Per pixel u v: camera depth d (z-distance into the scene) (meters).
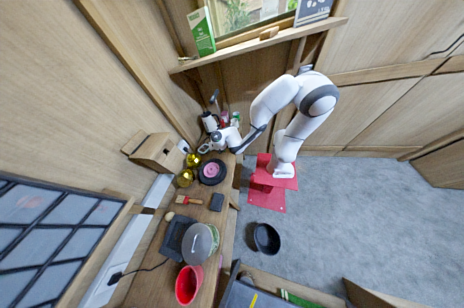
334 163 1.442
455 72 0.617
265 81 0.886
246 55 0.772
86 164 0.384
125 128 0.500
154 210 0.622
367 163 1.338
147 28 0.582
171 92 0.767
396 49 0.601
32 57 0.279
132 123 0.529
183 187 0.789
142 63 0.565
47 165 0.308
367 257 0.883
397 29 0.546
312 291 0.784
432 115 0.827
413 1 0.473
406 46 0.584
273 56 0.746
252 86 0.940
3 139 0.249
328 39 0.606
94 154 0.404
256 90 0.961
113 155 0.460
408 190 1.078
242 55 0.777
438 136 0.949
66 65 0.334
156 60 0.643
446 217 0.899
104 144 0.431
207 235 0.443
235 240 1.185
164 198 0.734
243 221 1.282
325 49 0.641
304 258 0.973
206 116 0.966
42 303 0.209
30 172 0.283
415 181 1.107
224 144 0.621
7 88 0.251
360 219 1.040
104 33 0.394
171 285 0.471
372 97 0.820
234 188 1.356
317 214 1.150
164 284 0.478
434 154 1.040
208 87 1.029
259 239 1.136
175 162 0.598
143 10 0.557
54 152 0.319
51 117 0.312
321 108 0.304
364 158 1.384
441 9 0.471
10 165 0.257
